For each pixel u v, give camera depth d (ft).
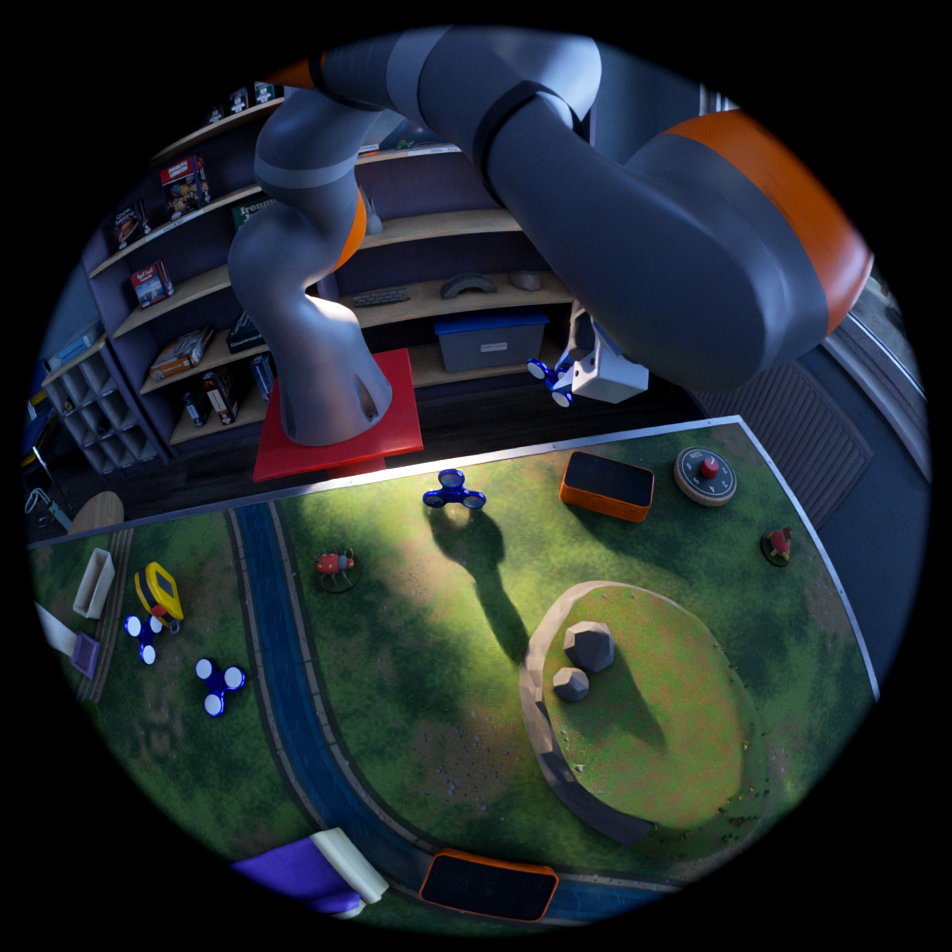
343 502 1.746
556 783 1.000
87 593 1.316
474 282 5.540
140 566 1.518
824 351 3.113
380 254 5.609
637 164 0.410
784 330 0.386
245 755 1.038
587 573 1.500
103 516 2.692
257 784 0.971
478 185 5.002
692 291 0.384
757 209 0.313
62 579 1.412
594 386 1.041
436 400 6.712
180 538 1.629
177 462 6.136
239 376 6.339
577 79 0.418
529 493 1.745
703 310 0.393
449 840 0.898
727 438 1.925
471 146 0.505
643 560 1.518
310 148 0.994
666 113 3.835
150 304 4.370
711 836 0.724
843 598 1.268
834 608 1.253
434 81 0.450
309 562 1.560
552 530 1.626
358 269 5.717
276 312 1.811
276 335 1.933
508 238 5.791
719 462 1.751
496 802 0.987
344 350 2.194
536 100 0.363
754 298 0.342
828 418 3.162
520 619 1.399
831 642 1.157
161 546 1.597
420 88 0.483
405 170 4.610
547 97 0.382
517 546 1.588
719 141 0.307
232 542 1.619
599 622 1.230
